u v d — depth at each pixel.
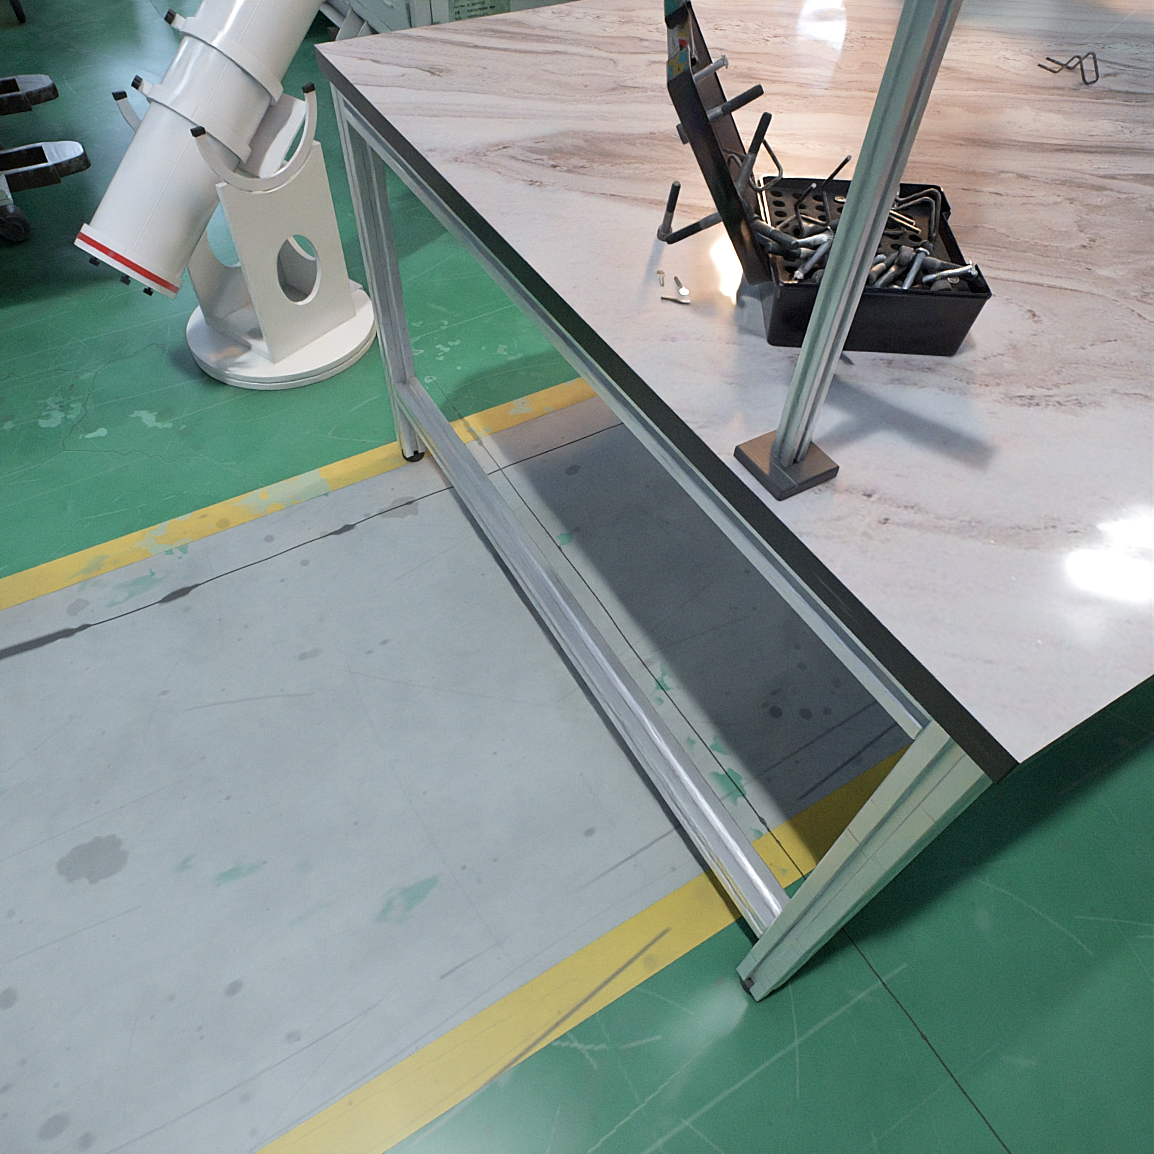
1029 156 1.014
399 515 1.682
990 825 1.297
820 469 0.631
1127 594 0.577
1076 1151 1.030
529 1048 1.085
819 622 0.637
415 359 2.011
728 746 1.372
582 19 1.275
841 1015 1.120
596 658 1.223
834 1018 1.118
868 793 1.325
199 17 1.541
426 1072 1.064
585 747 1.364
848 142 1.024
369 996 1.119
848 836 0.724
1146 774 1.361
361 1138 1.018
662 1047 1.090
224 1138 1.015
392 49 1.176
